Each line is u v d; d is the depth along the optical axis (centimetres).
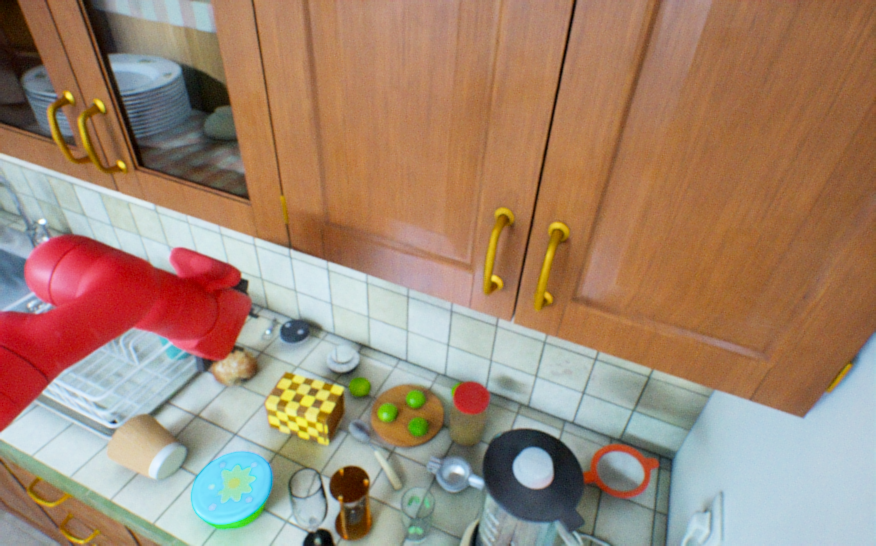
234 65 60.1
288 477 103.1
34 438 105.9
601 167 49.5
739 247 48.6
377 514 98.4
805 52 38.5
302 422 107.0
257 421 113.1
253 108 62.6
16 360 38.6
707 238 49.4
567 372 110.5
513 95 49.0
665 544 97.9
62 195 151.9
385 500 100.7
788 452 61.1
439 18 47.8
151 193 80.4
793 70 39.4
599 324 60.0
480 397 106.6
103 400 114.0
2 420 38.1
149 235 145.3
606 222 53.2
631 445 115.3
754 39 39.3
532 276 60.0
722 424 87.8
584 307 59.7
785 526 56.4
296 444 109.2
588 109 46.9
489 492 64.8
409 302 117.9
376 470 105.7
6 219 168.2
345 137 59.7
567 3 42.8
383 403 118.0
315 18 53.5
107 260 44.4
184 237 139.1
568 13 43.2
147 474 97.2
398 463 107.4
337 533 94.0
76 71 71.6
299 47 55.3
